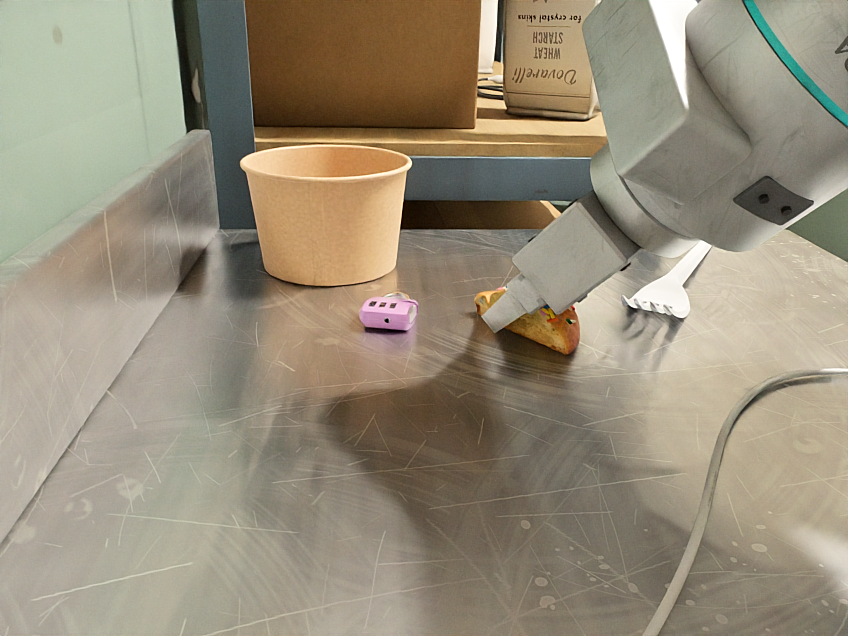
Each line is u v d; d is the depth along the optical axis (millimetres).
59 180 374
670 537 258
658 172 271
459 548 251
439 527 260
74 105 393
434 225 904
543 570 242
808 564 247
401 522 263
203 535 254
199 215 525
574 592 233
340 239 463
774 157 270
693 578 240
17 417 258
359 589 232
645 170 270
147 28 520
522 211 975
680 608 227
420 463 296
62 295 295
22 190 334
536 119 789
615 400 347
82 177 403
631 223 329
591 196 335
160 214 430
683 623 222
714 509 273
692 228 301
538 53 764
